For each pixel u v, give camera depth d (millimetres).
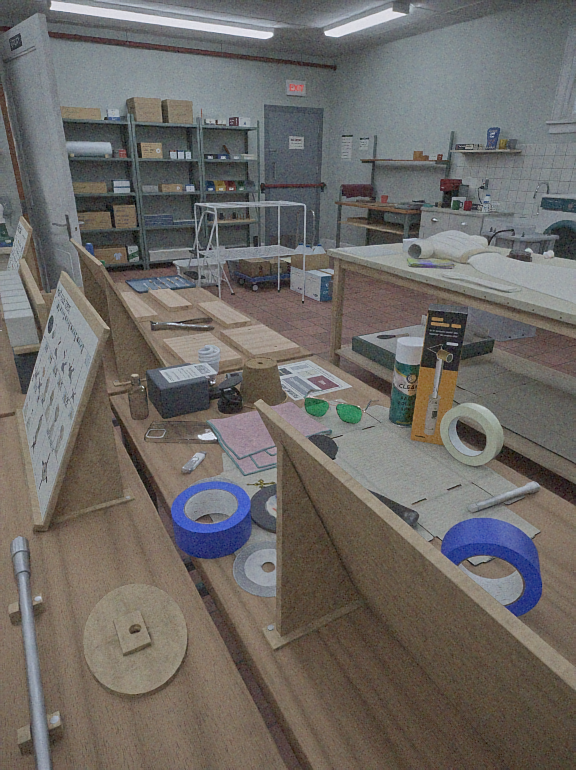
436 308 909
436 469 920
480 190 5577
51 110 2742
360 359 3222
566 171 4718
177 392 1080
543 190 4949
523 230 3967
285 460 487
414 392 1029
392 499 837
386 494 849
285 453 483
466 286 2260
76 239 3022
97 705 519
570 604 645
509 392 2763
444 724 506
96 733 494
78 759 472
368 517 362
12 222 3154
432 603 350
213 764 470
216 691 534
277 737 1294
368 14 4980
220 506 788
